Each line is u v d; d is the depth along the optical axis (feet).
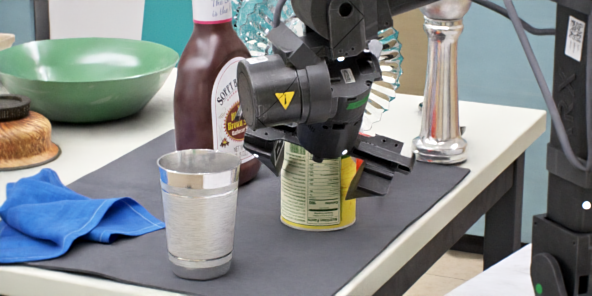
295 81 4.308
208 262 4.493
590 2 3.623
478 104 6.520
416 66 13.108
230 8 5.242
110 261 4.648
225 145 5.244
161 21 7.714
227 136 5.245
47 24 12.373
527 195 11.299
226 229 4.494
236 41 5.267
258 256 4.725
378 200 5.253
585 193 3.811
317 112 4.341
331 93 4.326
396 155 4.677
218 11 5.201
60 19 12.014
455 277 11.288
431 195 5.308
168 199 4.462
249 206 5.177
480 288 4.737
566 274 3.871
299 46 4.294
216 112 5.194
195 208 4.427
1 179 5.488
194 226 4.448
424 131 5.695
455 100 5.661
